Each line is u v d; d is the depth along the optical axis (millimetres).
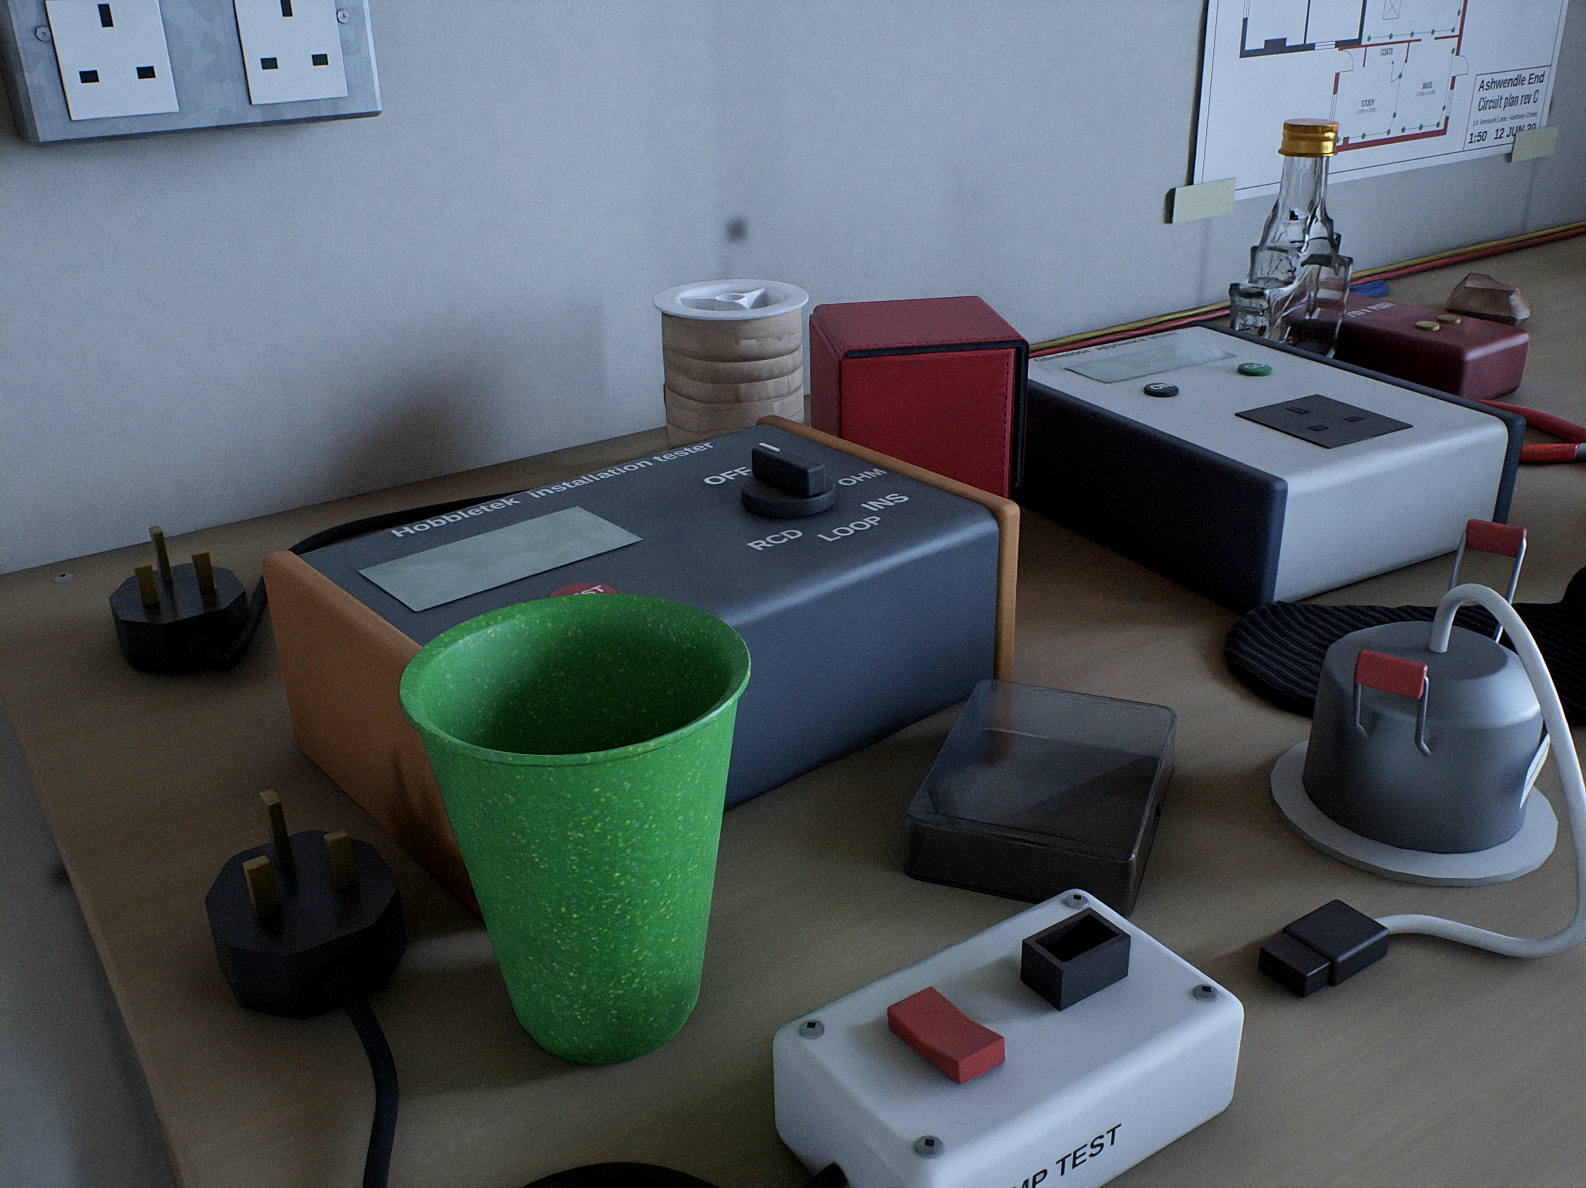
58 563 690
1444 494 644
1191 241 1053
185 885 461
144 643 581
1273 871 456
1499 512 668
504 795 335
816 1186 330
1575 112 1261
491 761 327
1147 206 1017
